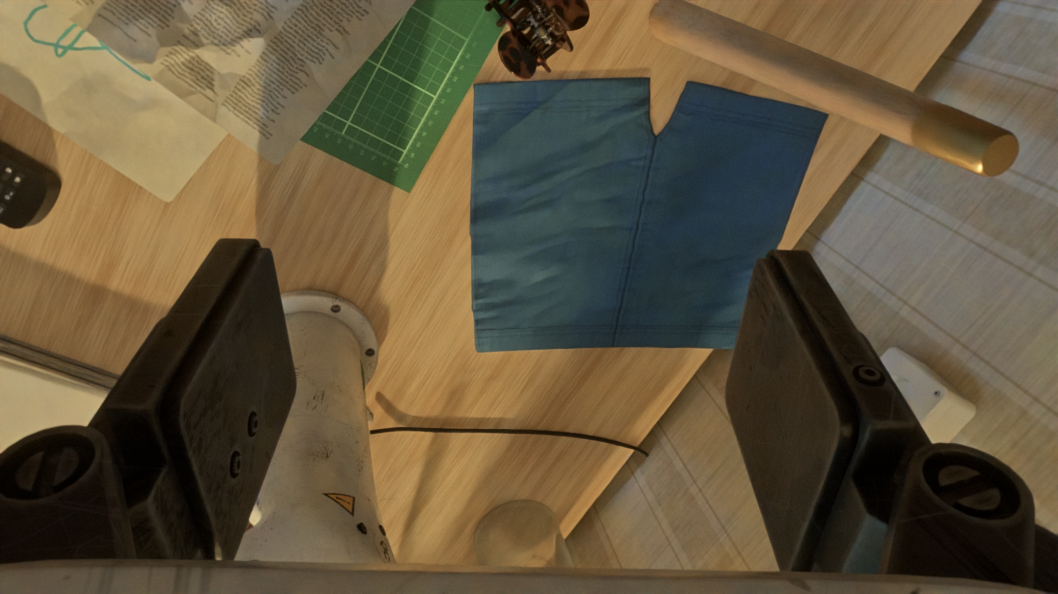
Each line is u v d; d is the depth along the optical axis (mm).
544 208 650
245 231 601
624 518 827
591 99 612
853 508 83
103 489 73
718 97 637
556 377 747
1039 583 72
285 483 450
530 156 624
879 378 85
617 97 616
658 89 623
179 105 541
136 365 85
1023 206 573
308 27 533
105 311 606
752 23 613
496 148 613
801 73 405
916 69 670
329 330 620
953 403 533
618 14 585
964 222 611
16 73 507
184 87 534
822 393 87
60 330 605
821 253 731
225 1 512
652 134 640
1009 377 533
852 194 725
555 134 619
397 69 564
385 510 782
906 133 335
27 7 488
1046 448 495
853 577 51
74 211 562
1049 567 74
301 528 414
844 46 643
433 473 772
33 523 69
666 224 687
